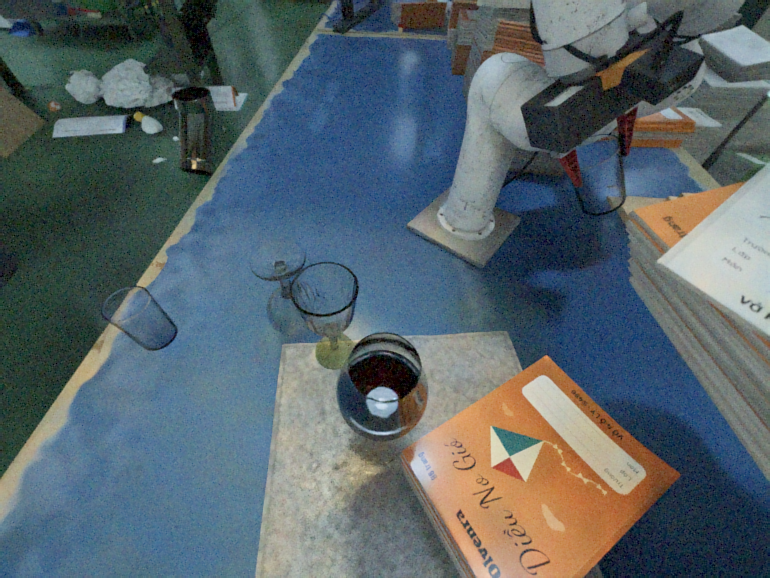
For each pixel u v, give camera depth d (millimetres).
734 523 401
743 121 1432
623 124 405
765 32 3042
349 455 435
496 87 470
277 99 1119
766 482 430
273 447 439
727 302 186
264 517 392
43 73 3095
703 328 207
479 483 348
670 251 207
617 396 497
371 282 626
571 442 374
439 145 951
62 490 407
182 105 1796
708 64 1387
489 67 486
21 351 1332
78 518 390
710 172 1556
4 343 1352
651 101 299
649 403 492
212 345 535
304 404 476
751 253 204
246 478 419
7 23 3793
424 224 713
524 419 392
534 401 406
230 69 3262
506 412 398
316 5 4911
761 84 1320
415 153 921
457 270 650
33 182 2037
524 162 853
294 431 452
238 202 767
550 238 714
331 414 468
